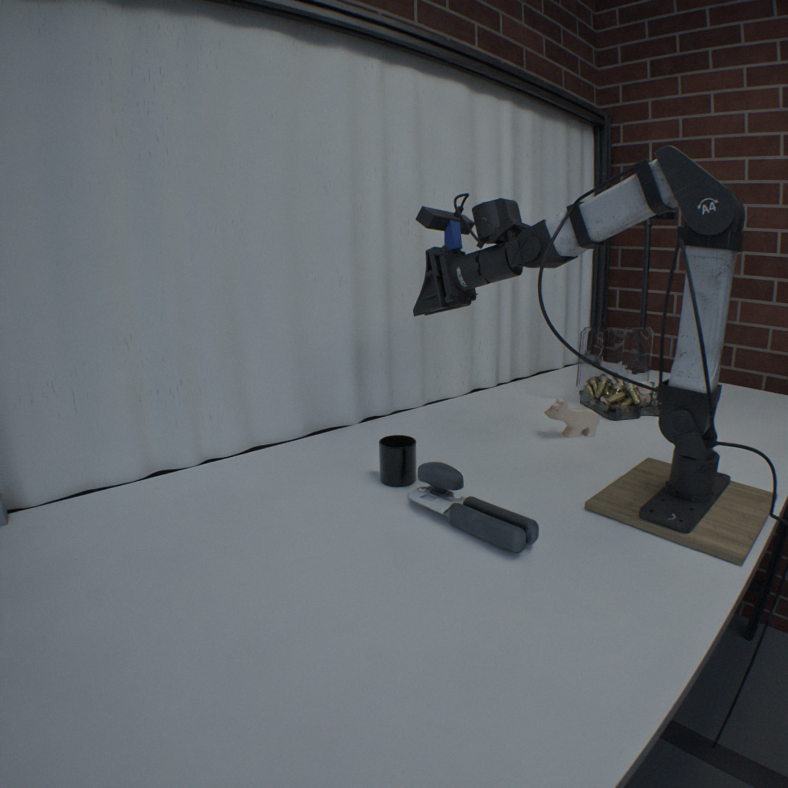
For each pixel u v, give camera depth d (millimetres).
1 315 556
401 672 373
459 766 285
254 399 852
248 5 658
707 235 507
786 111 1039
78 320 629
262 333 831
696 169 495
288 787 267
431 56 912
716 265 519
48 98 536
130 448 708
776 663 1141
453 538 575
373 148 902
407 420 1009
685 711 1047
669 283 549
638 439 875
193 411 771
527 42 1172
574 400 1133
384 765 287
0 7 456
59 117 551
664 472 702
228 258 766
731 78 1124
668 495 609
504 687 353
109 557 515
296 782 271
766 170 1123
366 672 373
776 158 1094
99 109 579
